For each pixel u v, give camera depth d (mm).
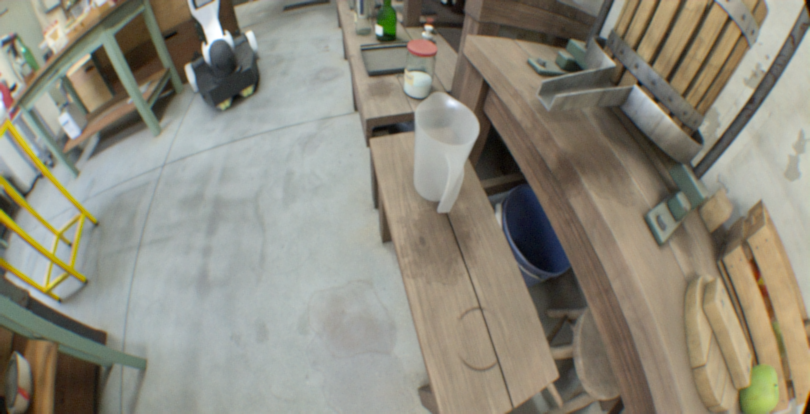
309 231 875
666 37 167
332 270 807
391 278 811
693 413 99
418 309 379
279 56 1585
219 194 922
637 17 194
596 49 269
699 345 122
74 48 438
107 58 884
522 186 727
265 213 896
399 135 584
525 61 410
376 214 936
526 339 358
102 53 832
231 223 857
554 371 327
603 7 290
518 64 396
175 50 1208
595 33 328
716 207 213
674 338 147
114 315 550
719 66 115
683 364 130
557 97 211
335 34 1804
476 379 325
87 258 622
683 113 181
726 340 103
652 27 175
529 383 319
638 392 187
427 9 1125
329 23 1950
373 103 645
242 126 1157
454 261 427
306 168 1029
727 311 112
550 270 698
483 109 502
